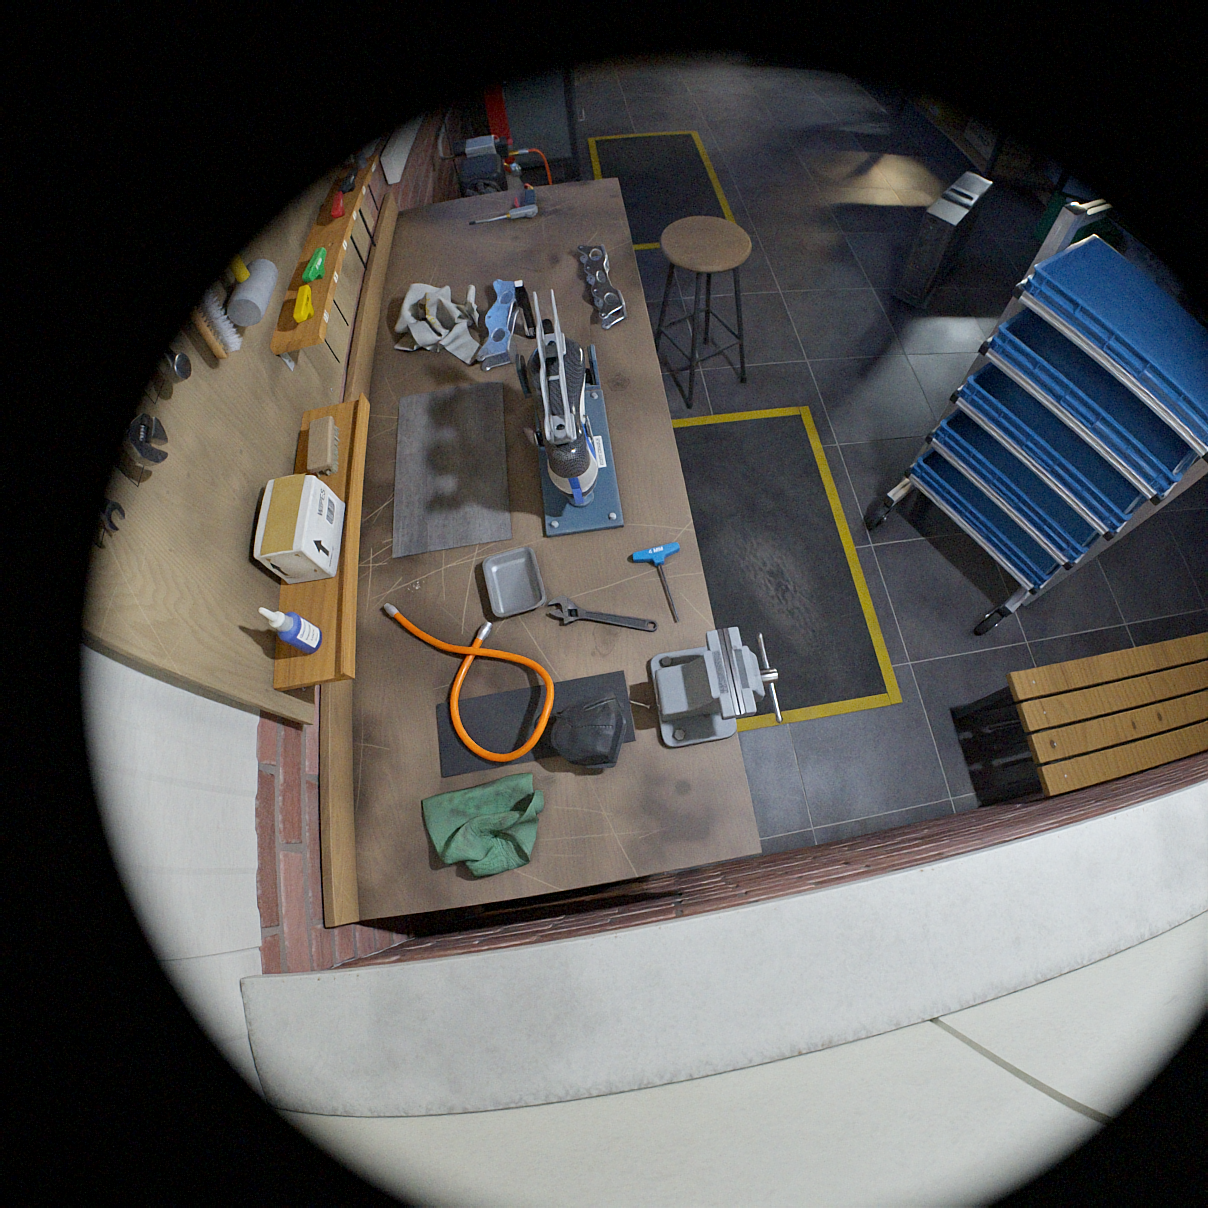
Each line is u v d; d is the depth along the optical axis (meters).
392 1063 0.524
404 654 0.940
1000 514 1.818
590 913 1.000
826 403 2.309
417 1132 0.470
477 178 1.555
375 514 1.028
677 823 0.871
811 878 0.905
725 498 2.122
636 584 1.002
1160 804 0.651
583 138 2.995
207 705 0.590
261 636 0.670
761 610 1.976
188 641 0.535
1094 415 1.225
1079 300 1.067
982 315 2.573
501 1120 0.494
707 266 1.696
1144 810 0.648
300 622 0.654
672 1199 0.333
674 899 0.984
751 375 2.341
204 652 0.559
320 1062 0.517
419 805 0.860
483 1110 0.516
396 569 0.992
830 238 2.709
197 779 0.552
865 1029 0.560
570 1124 0.473
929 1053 0.488
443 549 1.007
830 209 2.807
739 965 0.577
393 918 0.942
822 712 1.864
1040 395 1.296
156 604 0.489
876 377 2.377
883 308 2.537
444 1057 0.531
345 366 1.065
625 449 1.098
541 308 1.224
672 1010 0.559
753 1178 0.346
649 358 1.181
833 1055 0.535
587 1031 0.548
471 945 0.798
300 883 0.706
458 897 0.819
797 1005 0.566
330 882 0.751
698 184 2.822
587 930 0.788
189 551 0.548
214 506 0.598
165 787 0.502
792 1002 0.567
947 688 1.918
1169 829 0.640
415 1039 0.535
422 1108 0.511
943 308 2.569
